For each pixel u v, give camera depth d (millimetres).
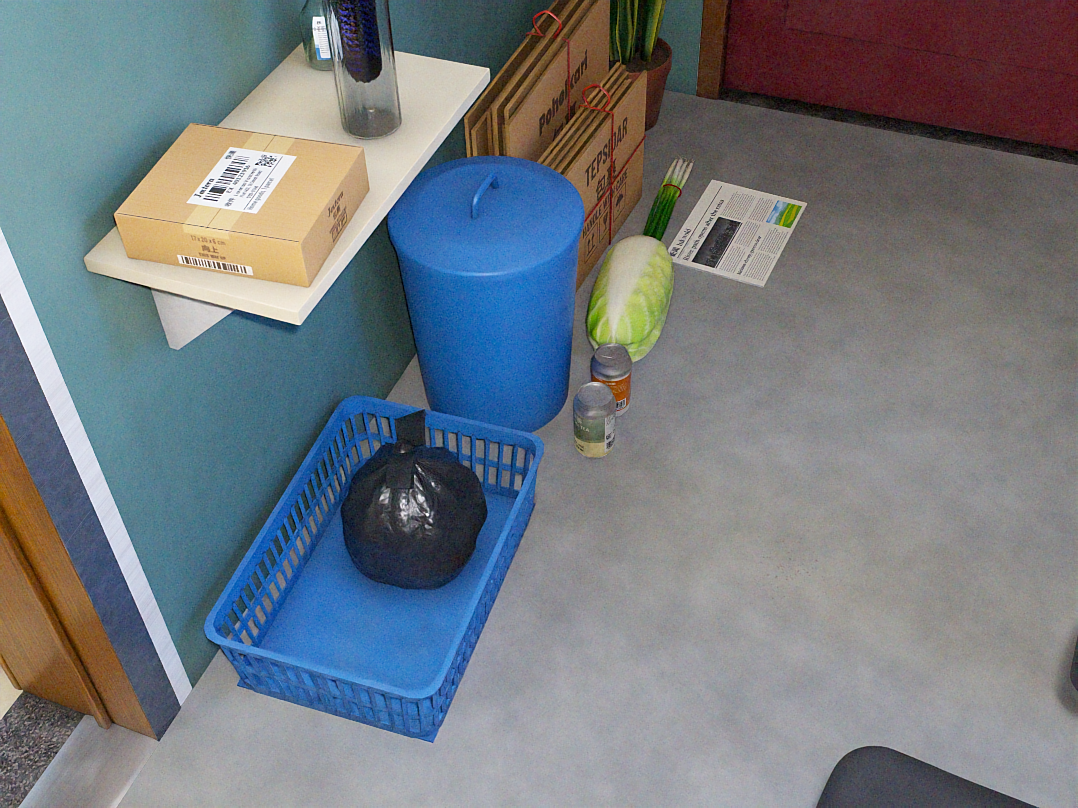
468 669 1722
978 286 2273
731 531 1884
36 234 1188
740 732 1645
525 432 1845
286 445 1794
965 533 1872
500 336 1843
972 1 2408
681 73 2723
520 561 1852
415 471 1718
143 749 1640
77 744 1647
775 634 1752
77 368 1297
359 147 1292
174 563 1580
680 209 2456
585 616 1780
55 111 1171
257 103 1459
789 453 1993
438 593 1809
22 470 1267
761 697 1682
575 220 1817
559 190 1858
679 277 2308
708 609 1784
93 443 1356
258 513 1764
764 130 2646
